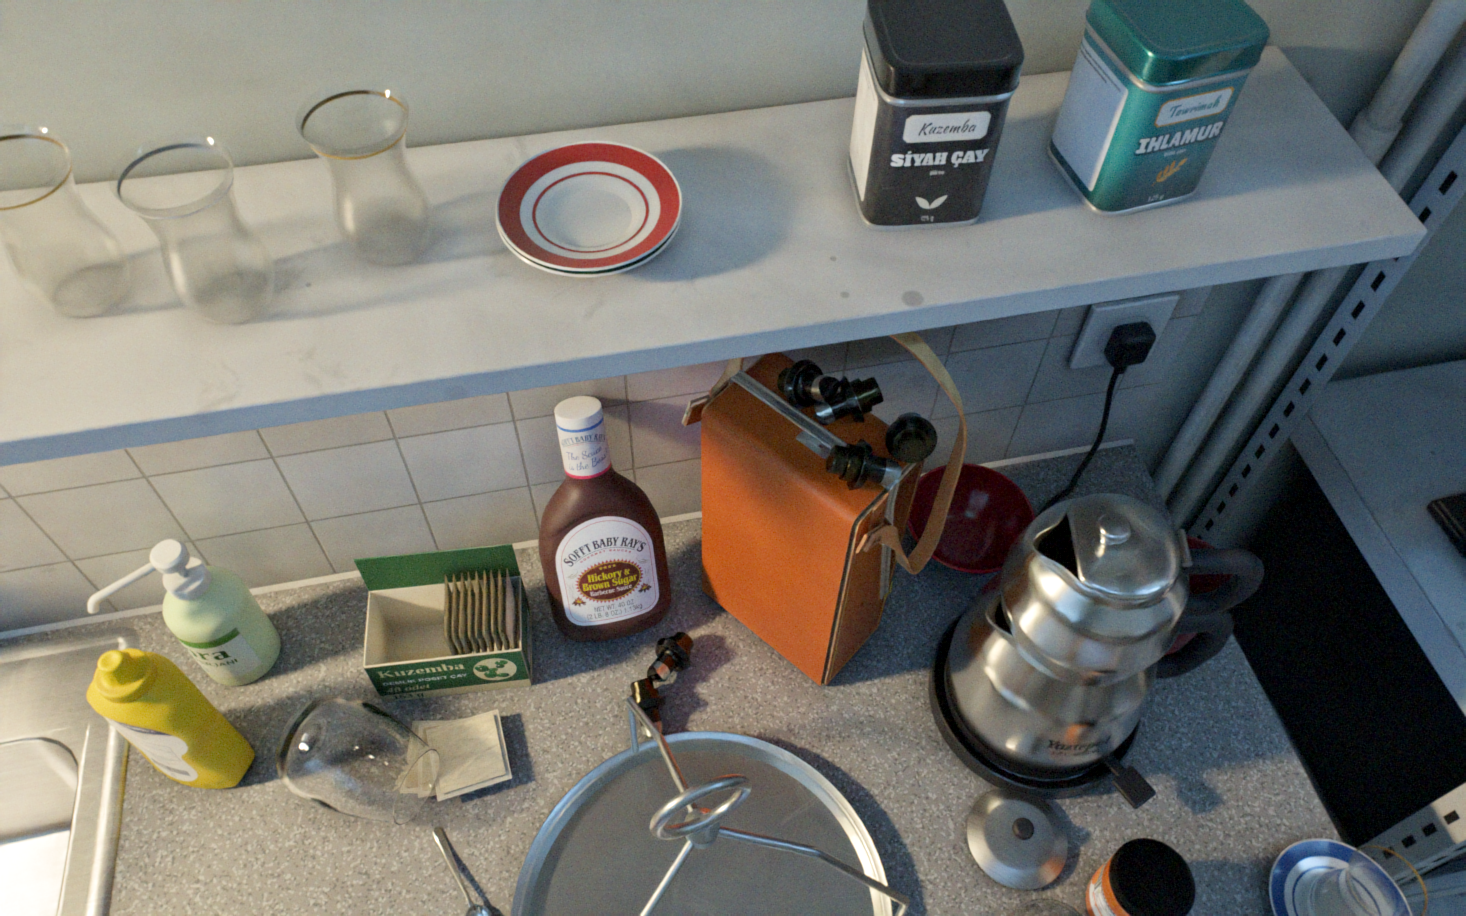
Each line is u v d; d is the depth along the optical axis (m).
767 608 1.008
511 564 1.001
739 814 0.971
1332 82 0.868
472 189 0.706
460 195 0.703
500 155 0.726
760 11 0.708
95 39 0.632
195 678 1.034
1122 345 1.018
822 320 0.651
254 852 0.946
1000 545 1.119
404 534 1.066
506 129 0.737
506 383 0.633
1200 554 0.830
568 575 0.993
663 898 0.929
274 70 0.669
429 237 0.680
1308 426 1.167
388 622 1.054
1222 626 0.926
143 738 0.893
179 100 0.671
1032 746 0.933
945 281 0.672
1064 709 0.892
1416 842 1.110
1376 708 1.254
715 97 0.752
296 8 0.642
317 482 0.974
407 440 0.955
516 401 0.945
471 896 0.930
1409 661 1.191
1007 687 0.909
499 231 0.662
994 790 0.986
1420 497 1.109
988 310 0.676
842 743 1.014
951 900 0.939
